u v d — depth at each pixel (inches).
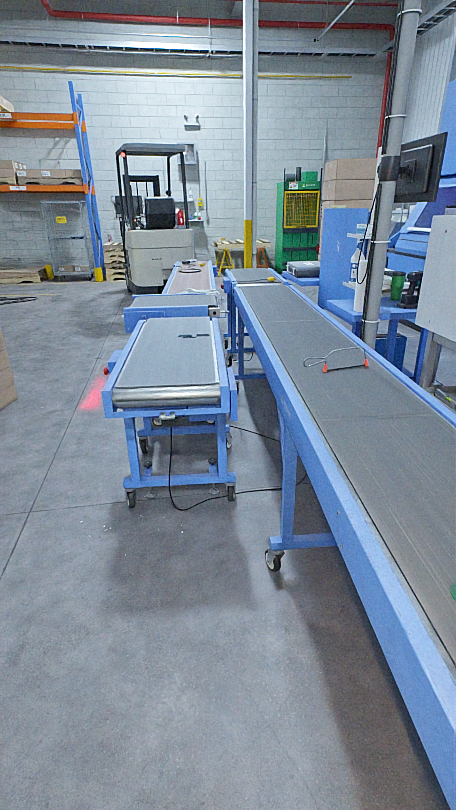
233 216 419.74
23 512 92.20
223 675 59.64
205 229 420.71
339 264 126.75
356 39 378.31
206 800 47.55
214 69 371.63
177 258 283.47
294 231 395.83
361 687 58.01
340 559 78.54
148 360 80.03
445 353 185.17
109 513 91.33
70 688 58.52
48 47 345.33
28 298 313.58
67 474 105.03
